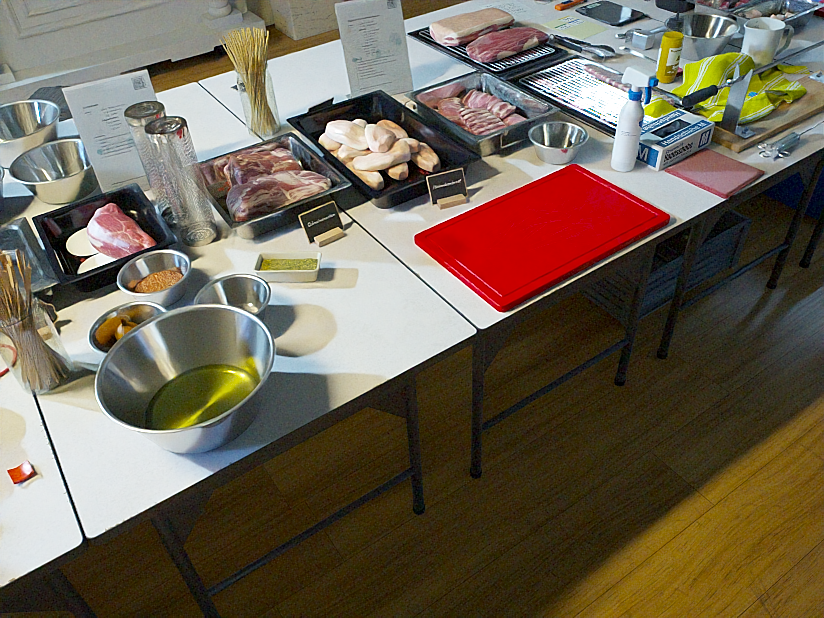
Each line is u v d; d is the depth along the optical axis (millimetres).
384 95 2104
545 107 1985
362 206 1771
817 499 1900
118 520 1121
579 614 1701
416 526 1904
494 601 1736
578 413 2167
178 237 1712
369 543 1873
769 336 2371
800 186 2850
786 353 2309
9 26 3865
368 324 1438
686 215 1666
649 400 2191
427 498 1968
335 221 1677
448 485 1996
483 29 2480
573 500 1938
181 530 1407
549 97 2173
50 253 1578
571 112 2052
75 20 4021
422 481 1850
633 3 2764
